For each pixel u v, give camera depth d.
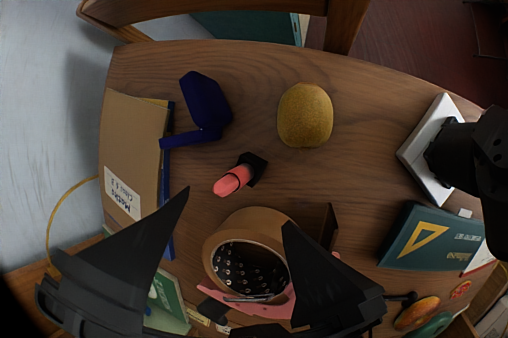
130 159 0.198
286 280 0.136
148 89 0.212
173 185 0.205
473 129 0.073
